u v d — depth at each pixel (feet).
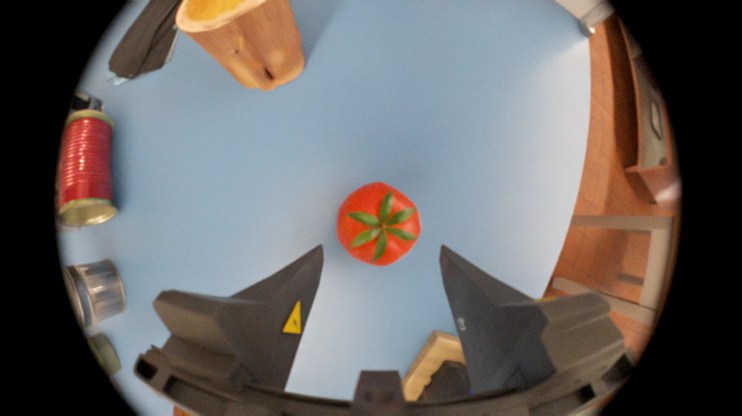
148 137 0.617
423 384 0.557
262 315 0.220
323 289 0.612
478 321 0.248
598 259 3.397
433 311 0.614
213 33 0.328
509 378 0.168
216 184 0.616
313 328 0.608
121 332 0.587
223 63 0.463
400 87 0.632
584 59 0.654
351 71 0.632
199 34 0.326
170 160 0.616
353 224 0.478
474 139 0.630
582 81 0.649
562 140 0.636
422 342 0.610
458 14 0.646
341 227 0.494
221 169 0.618
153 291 0.600
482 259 0.620
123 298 0.580
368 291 0.613
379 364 0.606
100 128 0.482
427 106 0.631
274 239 0.614
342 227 0.492
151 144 0.617
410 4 0.644
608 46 3.616
